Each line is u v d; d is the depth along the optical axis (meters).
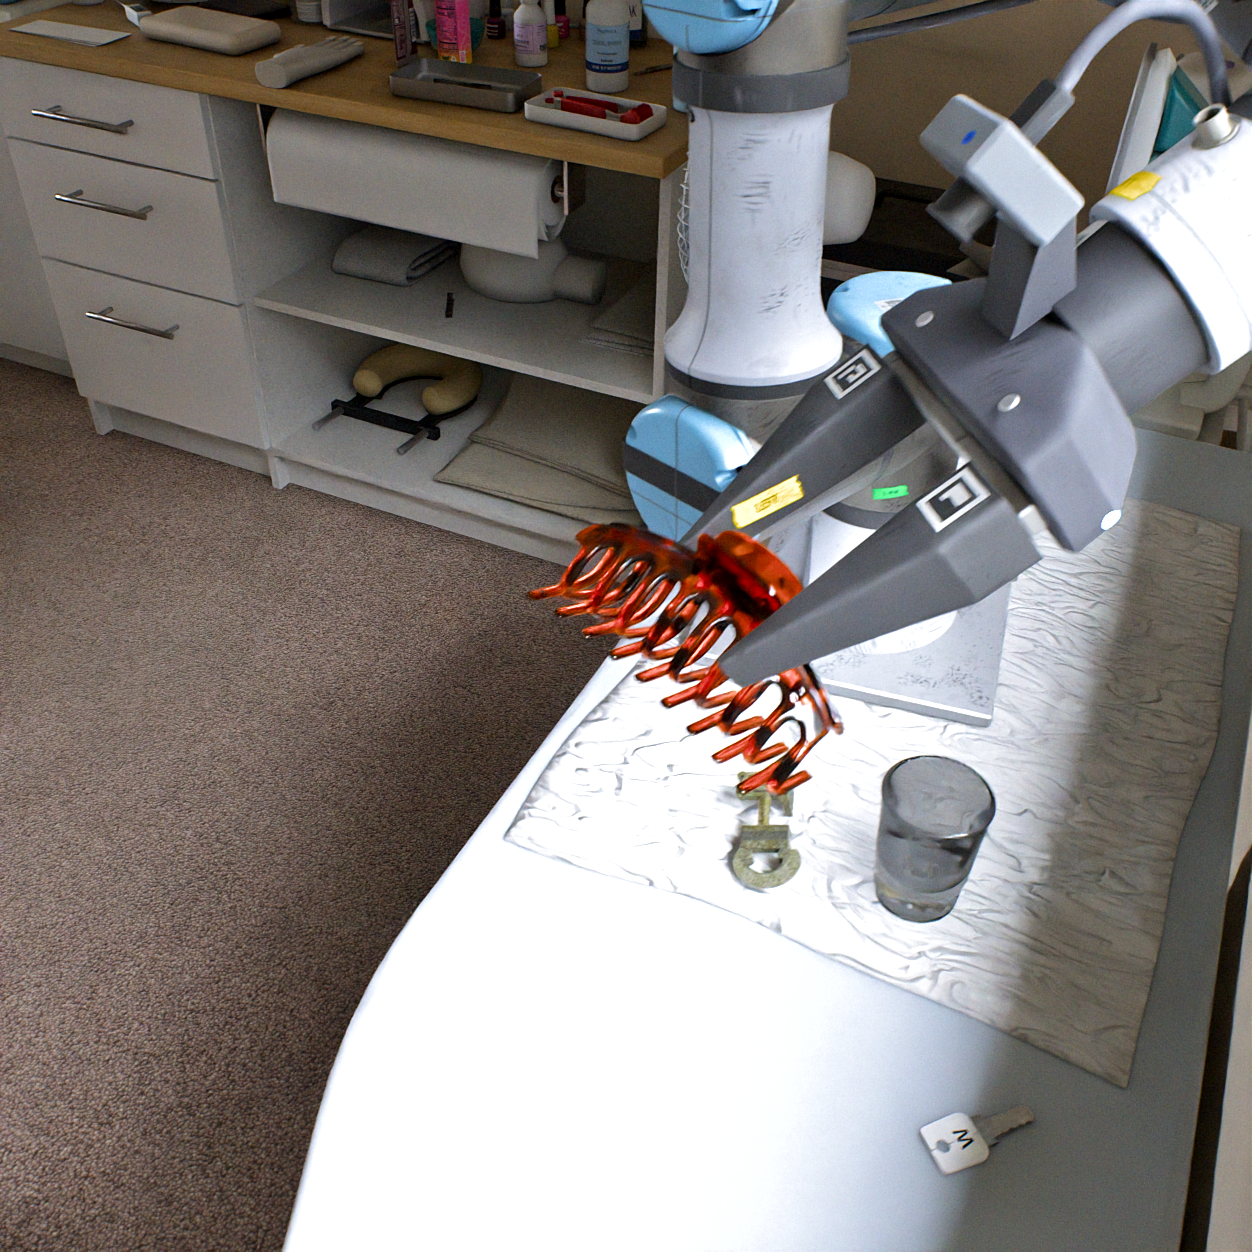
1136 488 0.964
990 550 0.354
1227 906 0.958
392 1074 0.572
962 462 0.985
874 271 1.918
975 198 0.351
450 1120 0.556
